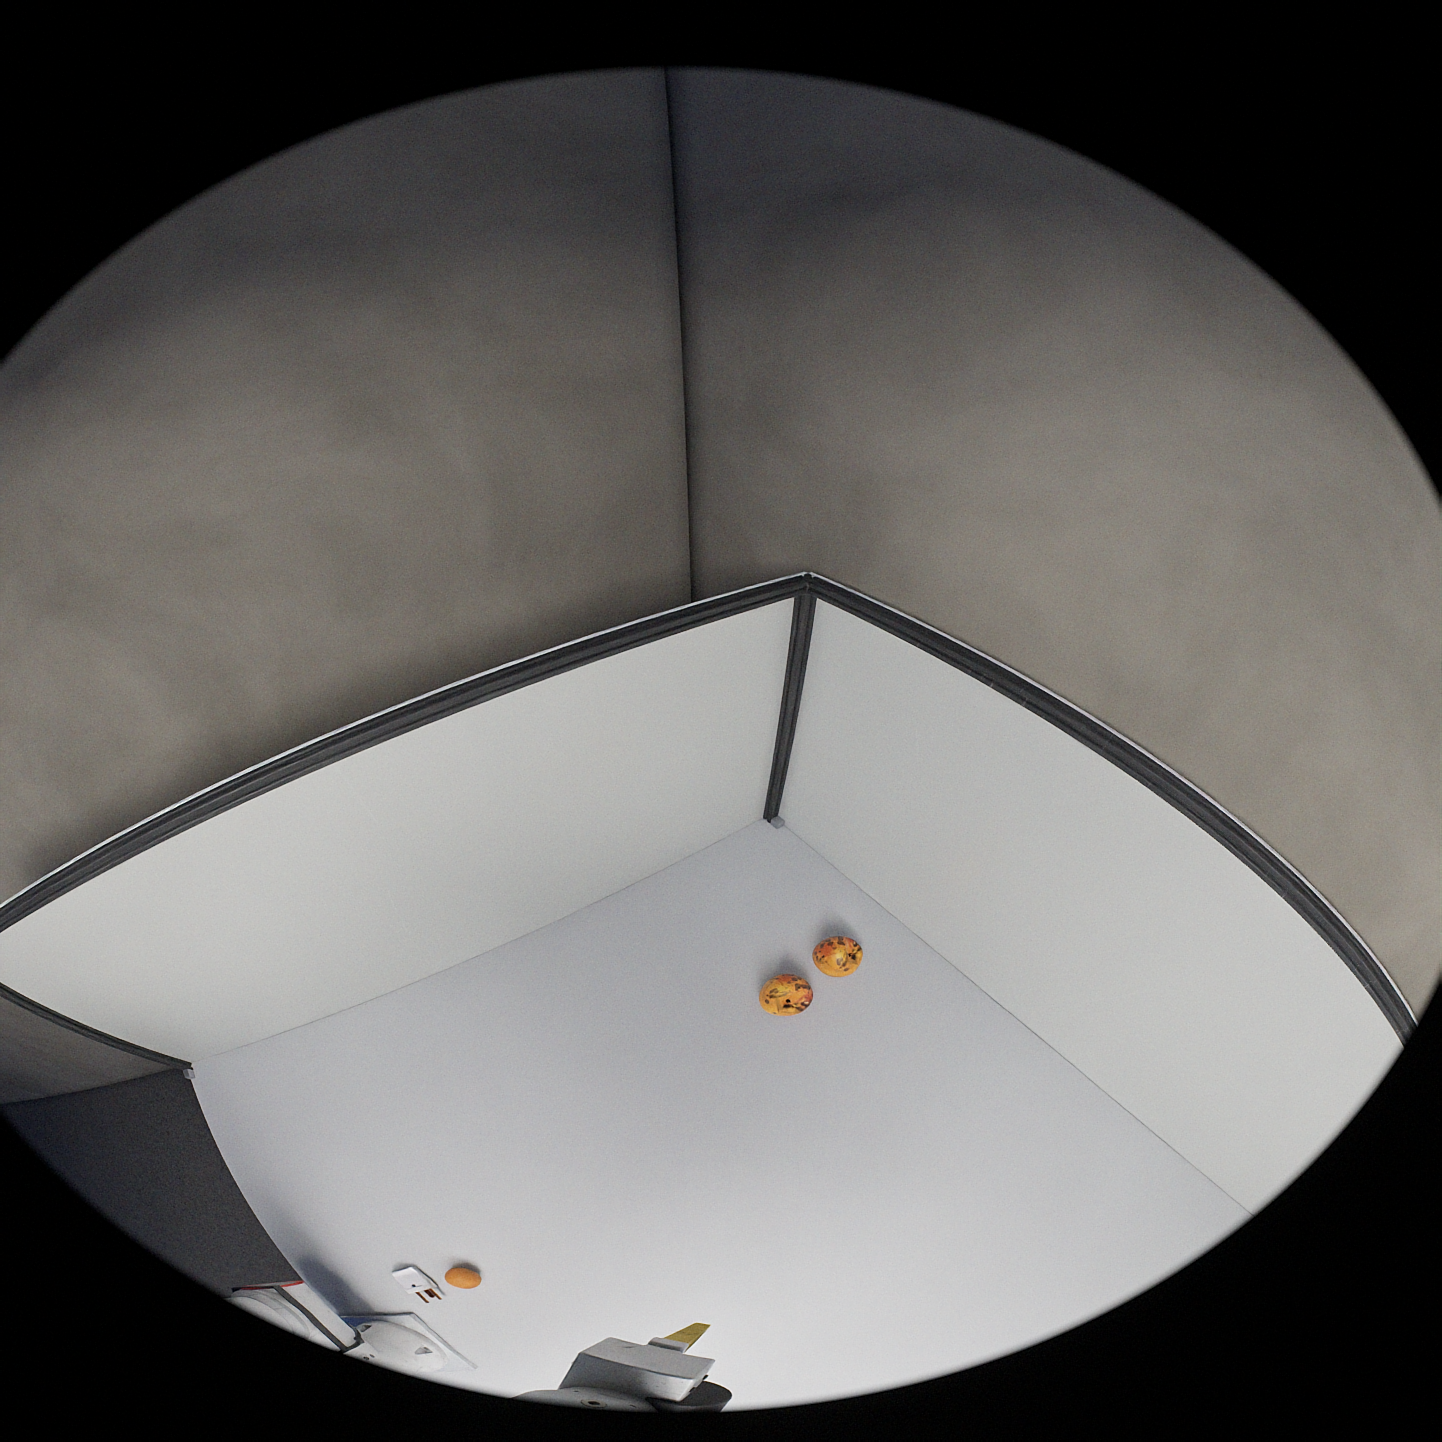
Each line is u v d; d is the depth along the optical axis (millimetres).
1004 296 257
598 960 805
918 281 305
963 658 481
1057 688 482
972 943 692
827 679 702
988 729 518
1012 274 230
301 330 337
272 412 399
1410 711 132
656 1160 535
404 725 443
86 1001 348
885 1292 293
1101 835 440
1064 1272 218
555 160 255
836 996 737
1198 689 339
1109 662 414
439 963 761
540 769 602
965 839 622
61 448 230
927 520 510
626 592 896
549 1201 471
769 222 343
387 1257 330
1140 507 307
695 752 749
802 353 481
